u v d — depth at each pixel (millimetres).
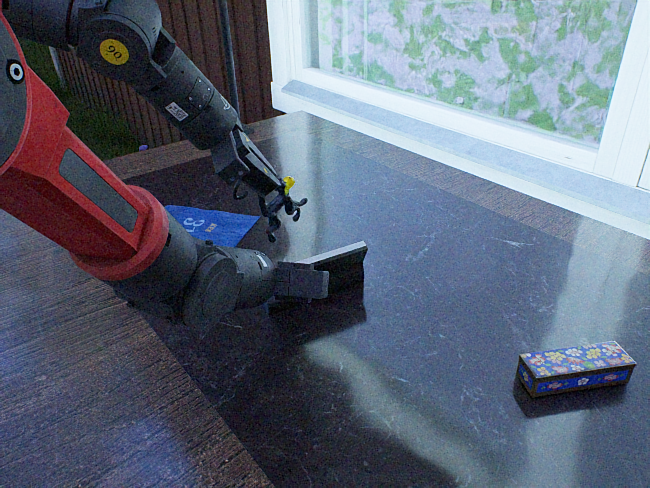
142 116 3210
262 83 1951
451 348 618
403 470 483
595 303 682
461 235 838
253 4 1814
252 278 451
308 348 625
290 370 595
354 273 718
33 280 766
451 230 853
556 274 740
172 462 499
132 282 310
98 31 442
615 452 494
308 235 852
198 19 2164
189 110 508
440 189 984
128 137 3543
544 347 615
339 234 852
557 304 683
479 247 806
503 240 821
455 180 1017
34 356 629
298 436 518
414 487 469
